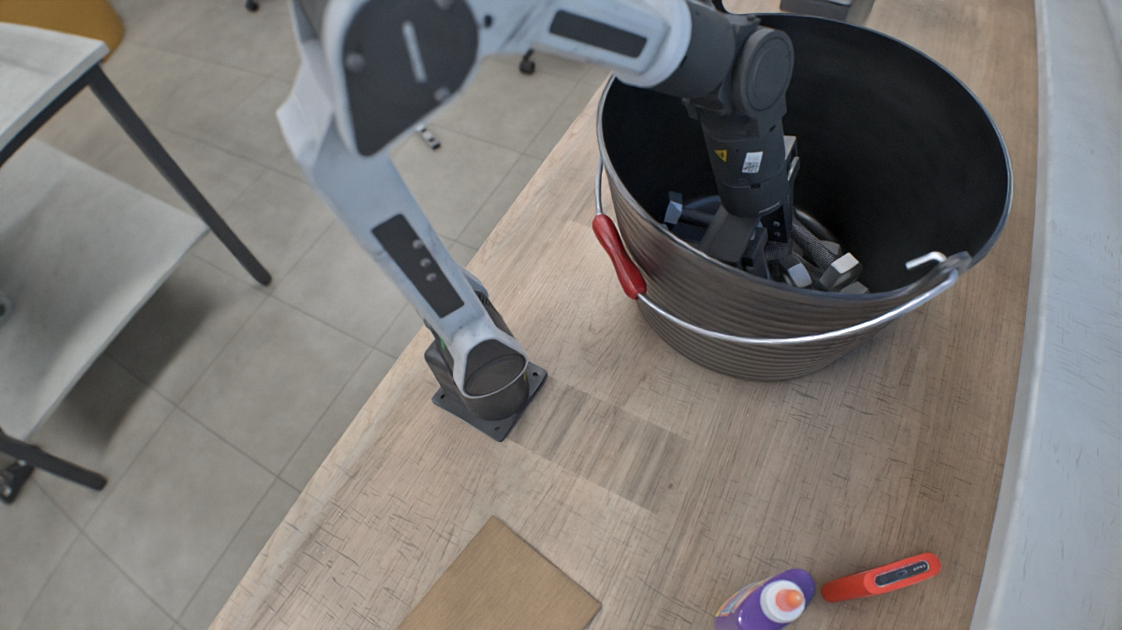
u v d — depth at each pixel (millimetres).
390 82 218
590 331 612
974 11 866
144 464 1538
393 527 524
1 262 1605
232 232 1616
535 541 508
